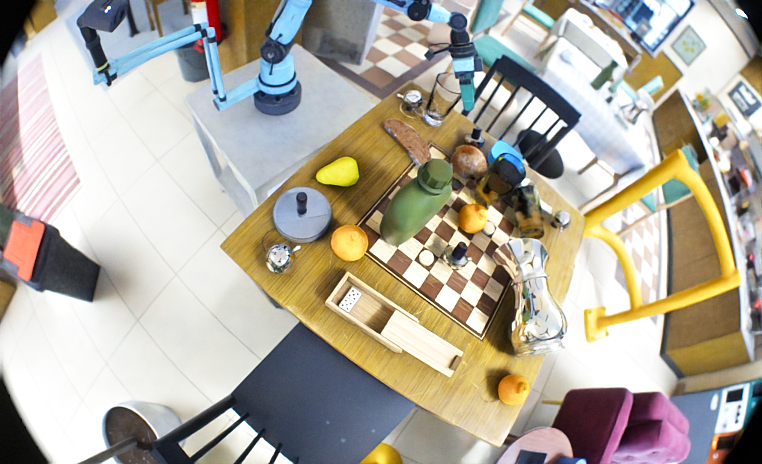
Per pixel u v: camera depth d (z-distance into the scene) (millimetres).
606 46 2153
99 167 1190
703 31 1986
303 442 650
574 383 1372
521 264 607
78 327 845
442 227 701
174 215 1238
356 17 1605
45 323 752
